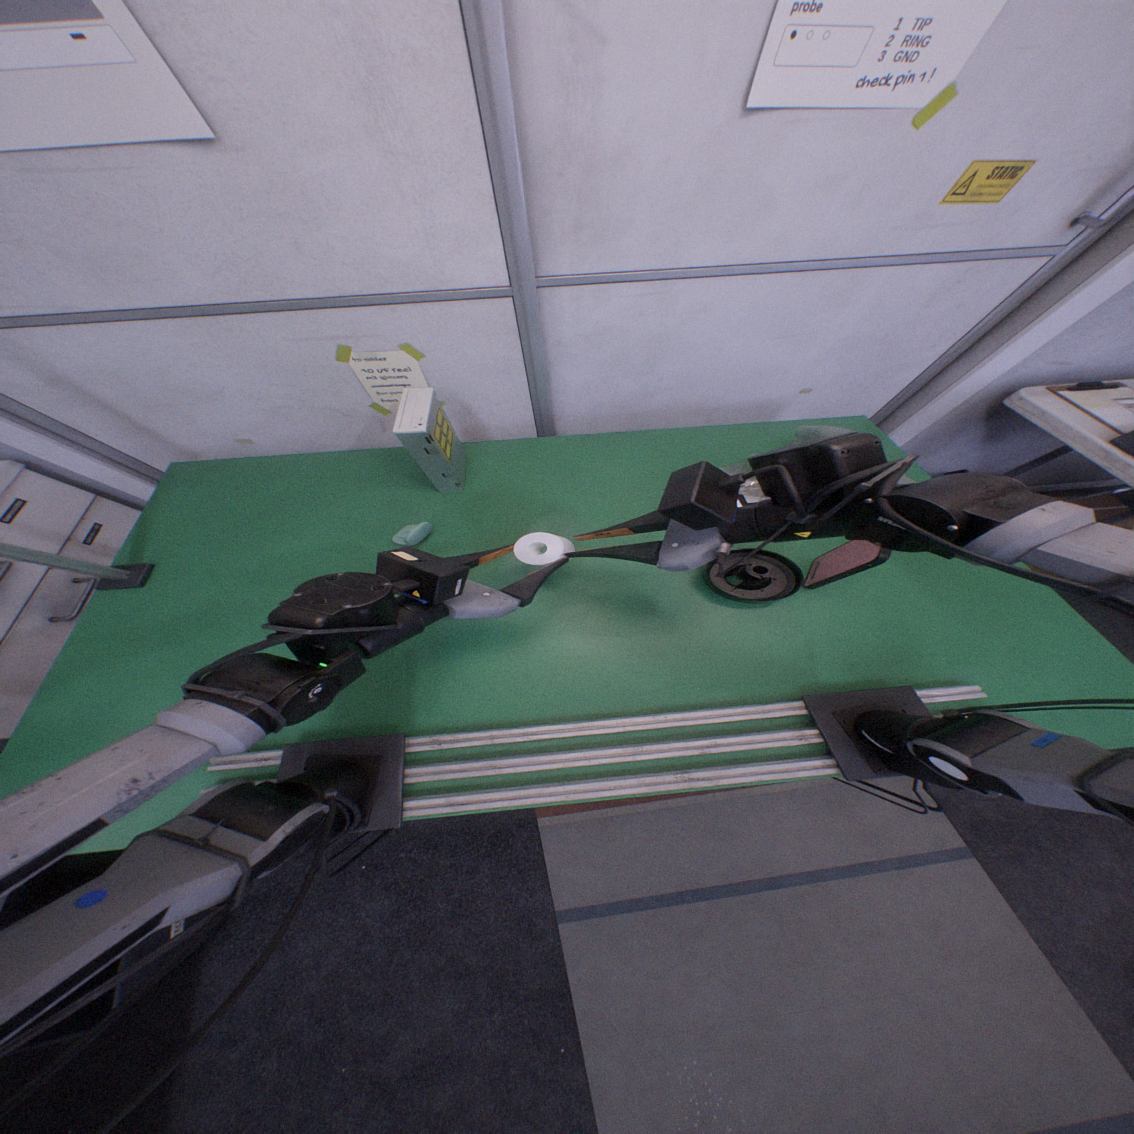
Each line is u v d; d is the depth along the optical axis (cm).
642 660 51.9
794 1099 70.9
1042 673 50.0
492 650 53.1
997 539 18.9
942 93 42.2
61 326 54.2
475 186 43.8
